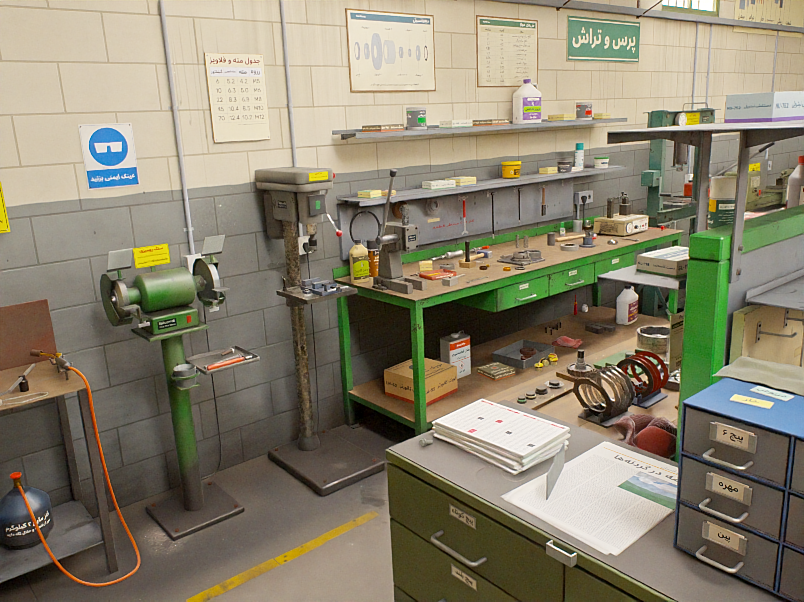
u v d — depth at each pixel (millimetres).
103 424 3094
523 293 3769
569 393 2069
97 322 3002
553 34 4588
